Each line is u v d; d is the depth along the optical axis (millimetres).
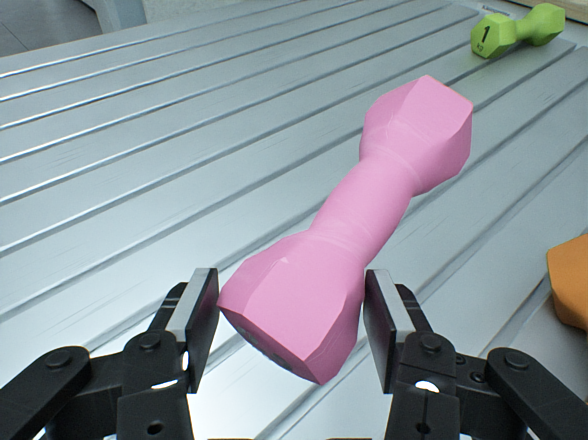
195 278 127
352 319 130
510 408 89
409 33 653
